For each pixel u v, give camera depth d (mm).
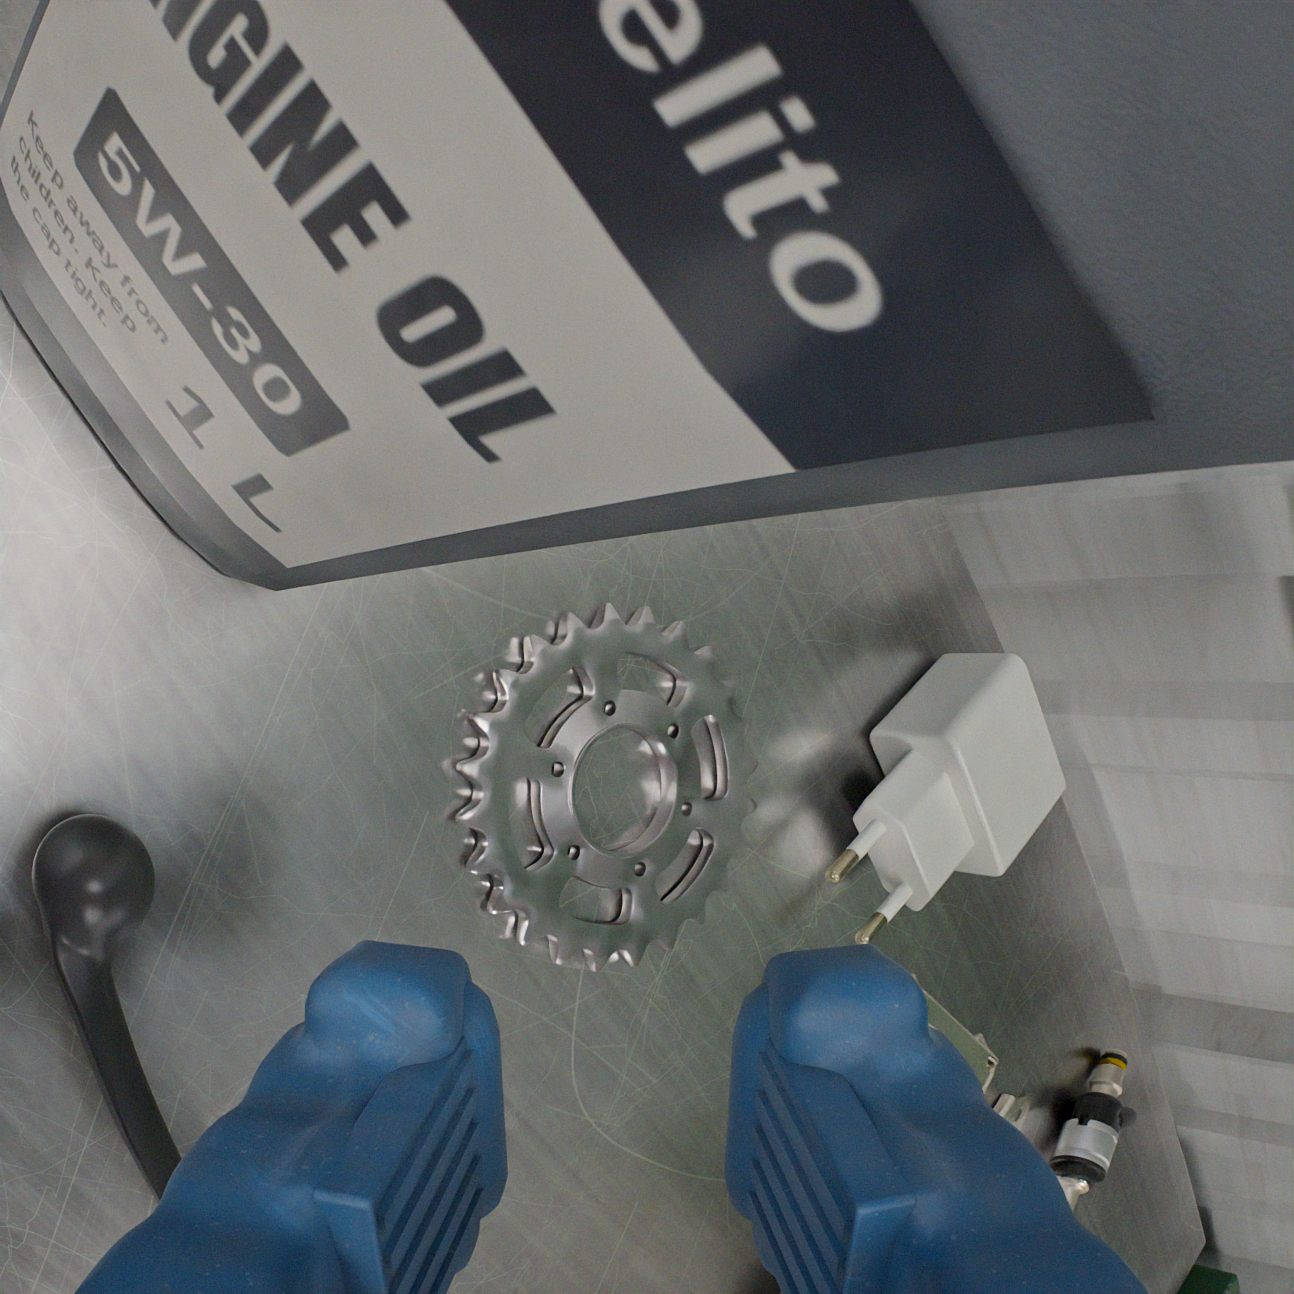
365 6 66
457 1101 111
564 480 96
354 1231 89
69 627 170
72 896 153
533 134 67
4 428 162
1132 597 347
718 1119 252
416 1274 97
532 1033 223
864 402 69
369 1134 98
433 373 94
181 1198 89
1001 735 268
